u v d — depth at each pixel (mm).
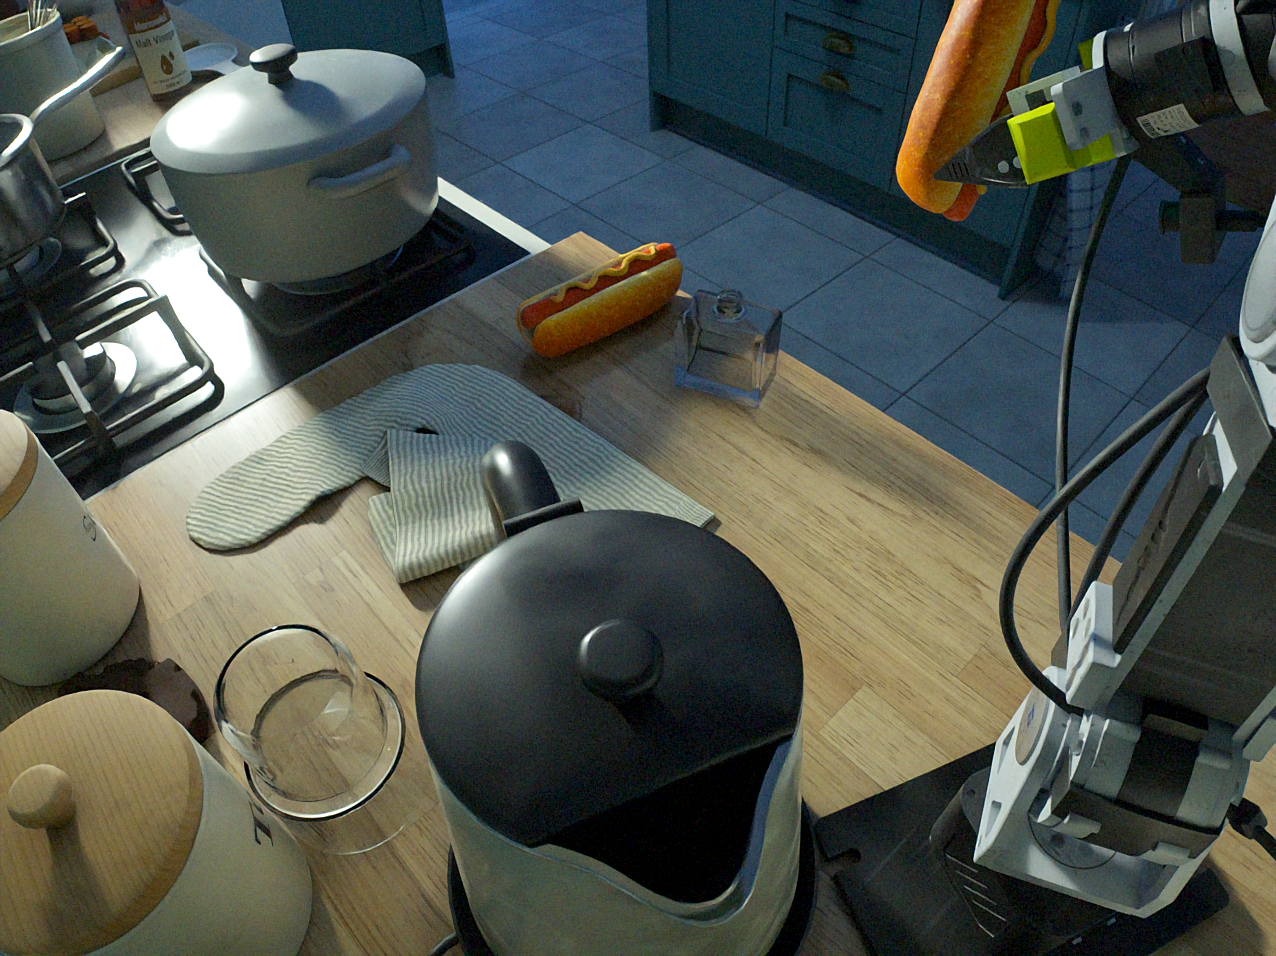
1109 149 360
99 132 1026
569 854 219
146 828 292
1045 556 533
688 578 266
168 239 854
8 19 943
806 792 438
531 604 260
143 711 324
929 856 403
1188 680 267
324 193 628
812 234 2408
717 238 2407
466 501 560
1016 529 548
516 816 220
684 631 252
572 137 2865
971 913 379
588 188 2624
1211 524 232
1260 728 264
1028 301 2174
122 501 594
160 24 1002
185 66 1063
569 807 222
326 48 2849
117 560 514
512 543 282
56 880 278
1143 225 2421
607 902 234
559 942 269
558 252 782
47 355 693
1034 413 1893
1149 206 2495
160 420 664
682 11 2470
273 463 608
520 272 763
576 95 3099
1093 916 327
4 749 312
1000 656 486
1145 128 355
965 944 373
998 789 345
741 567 272
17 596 437
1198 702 271
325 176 640
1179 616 255
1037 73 1772
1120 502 295
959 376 1984
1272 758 430
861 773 443
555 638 251
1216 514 229
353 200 667
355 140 640
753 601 261
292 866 388
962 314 2143
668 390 650
